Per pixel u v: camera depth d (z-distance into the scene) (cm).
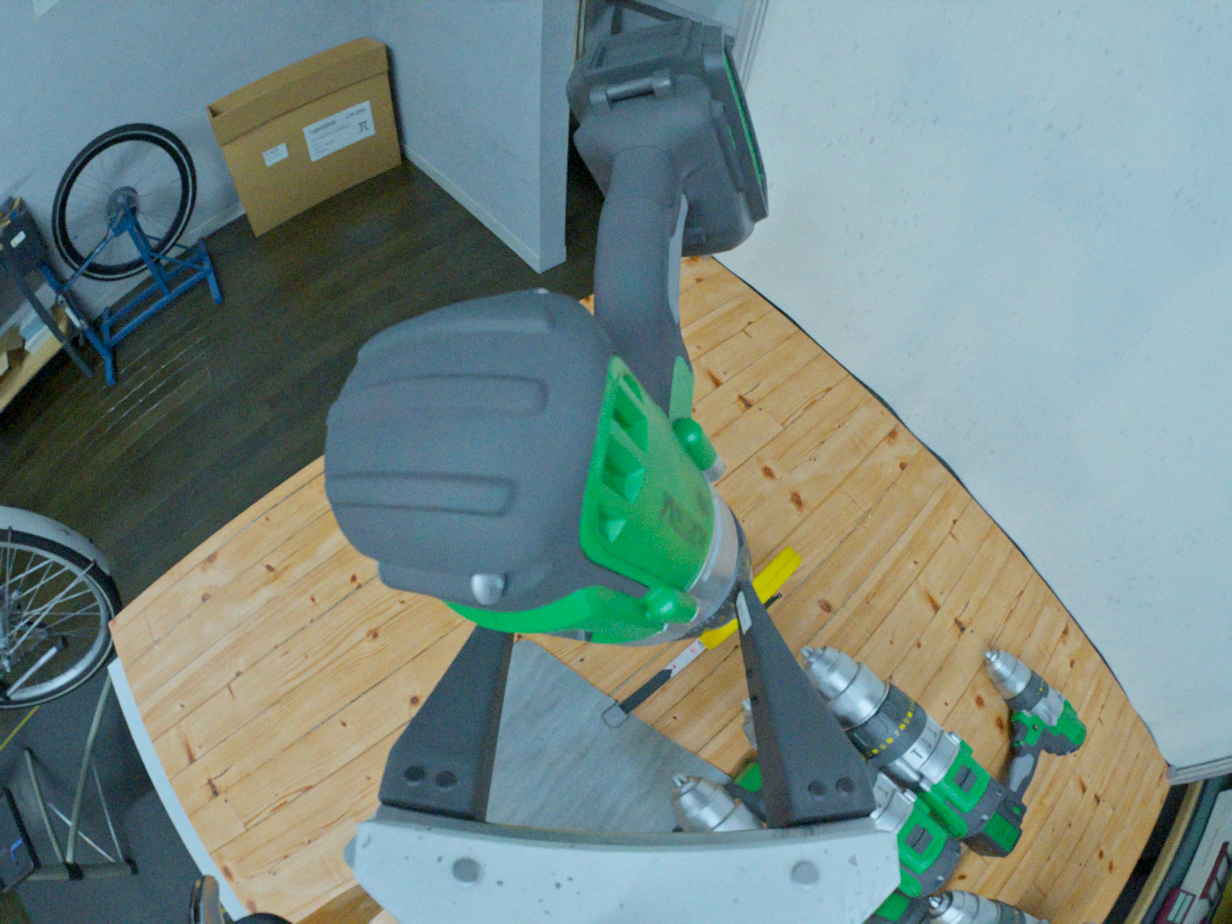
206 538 124.0
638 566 10.1
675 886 7.8
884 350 68.9
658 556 10.5
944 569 62.4
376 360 8.3
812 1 43.6
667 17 137.5
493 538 7.1
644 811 46.6
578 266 183.9
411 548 7.6
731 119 18.2
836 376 75.1
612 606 10.0
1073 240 38.6
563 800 46.4
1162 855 39.0
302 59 152.8
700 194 18.4
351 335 161.3
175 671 45.7
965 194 46.3
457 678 12.1
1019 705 50.4
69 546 54.7
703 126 15.9
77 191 112.5
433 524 7.2
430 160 197.4
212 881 17.5
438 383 7.2
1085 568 55.7
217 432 139.7
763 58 54.0
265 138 152.4
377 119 183.3
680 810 29.8
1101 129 29.1
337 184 194.5
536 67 115.0
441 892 7.2
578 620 9.3
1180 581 41.9
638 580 10.4
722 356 74.3
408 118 190.0
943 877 25.7
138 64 98.0
